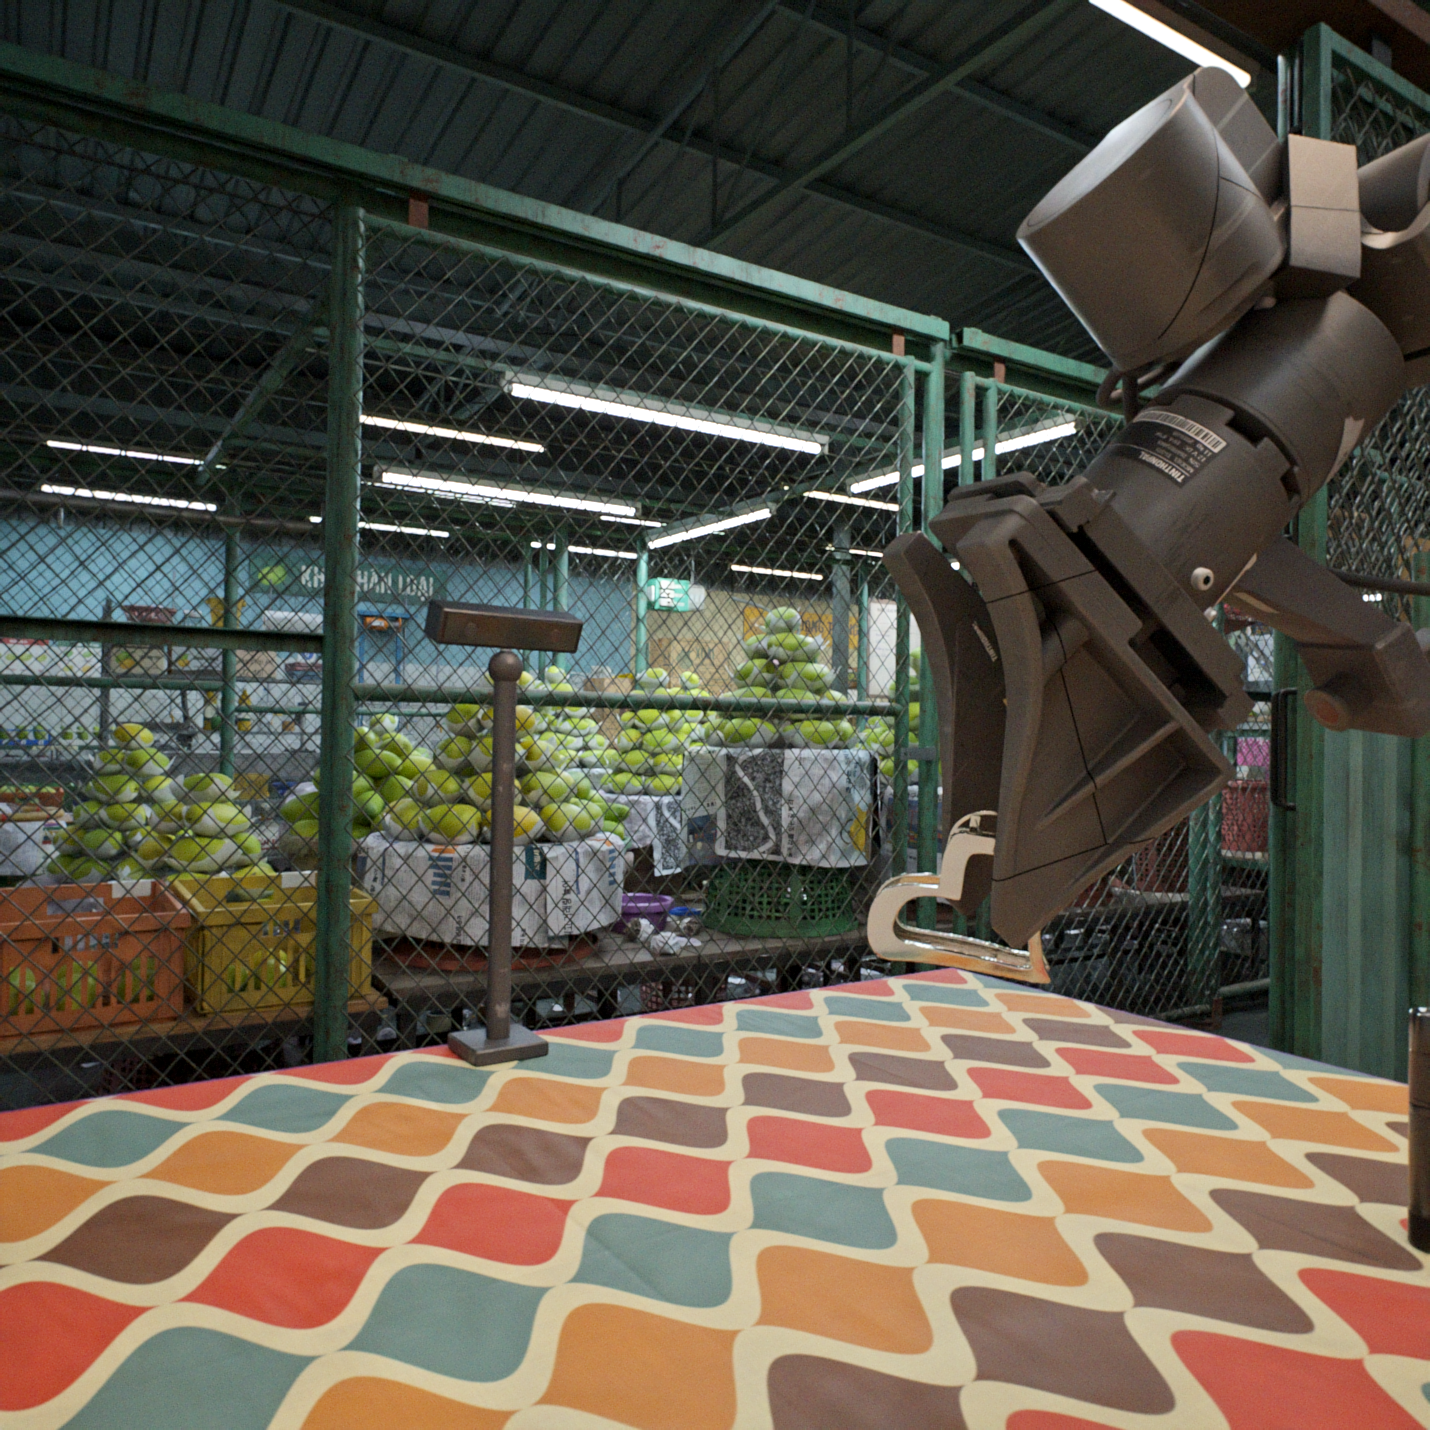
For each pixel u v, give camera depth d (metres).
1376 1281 0.512
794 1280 0.503
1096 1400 0.416
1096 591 0.291
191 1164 0.623
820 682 3.225
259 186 7.174
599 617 11.571
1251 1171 0.640
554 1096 0.749
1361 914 1.726
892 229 8.008
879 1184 0.612
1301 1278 0.514
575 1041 0.882
